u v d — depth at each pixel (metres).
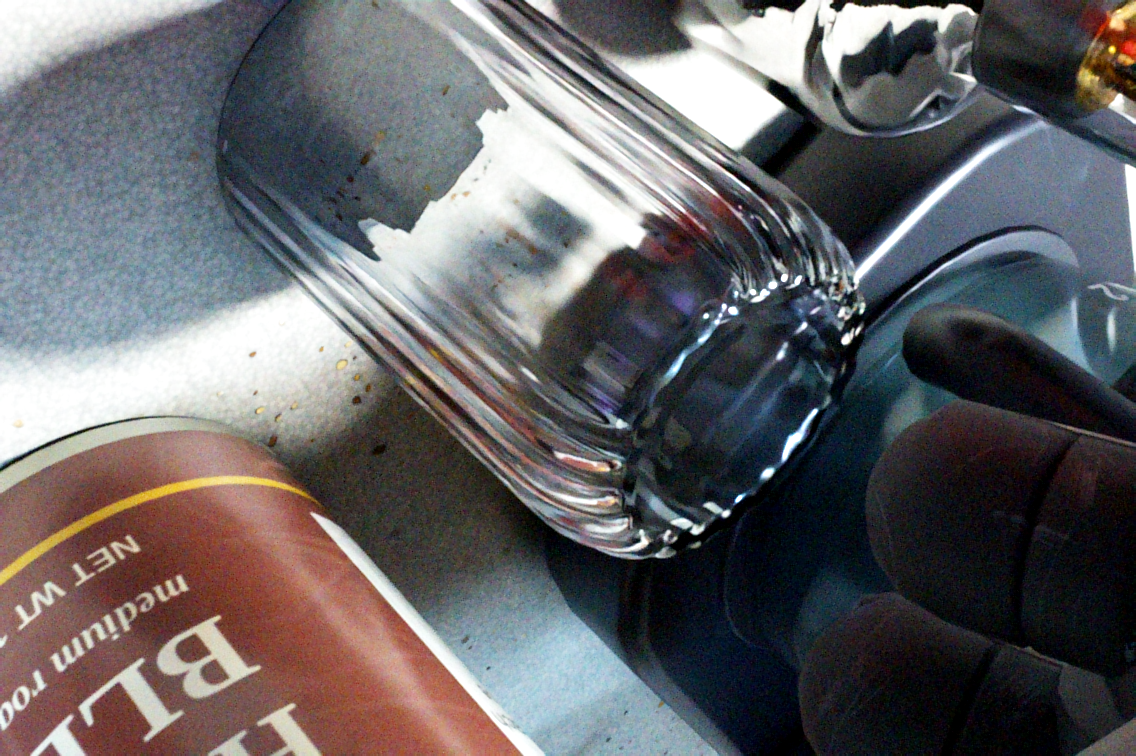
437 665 0.276
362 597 0.282
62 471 0.284
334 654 0.263
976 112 0.376
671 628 0.401
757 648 0.444
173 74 0.263
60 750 0.251
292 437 0.333
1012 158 0.380
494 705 0.279
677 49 0.344
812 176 0.376
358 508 0.362
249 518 0.286
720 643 0.426
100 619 0.262
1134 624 0.154
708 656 0.426
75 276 0.273
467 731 0.260
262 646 0.260
